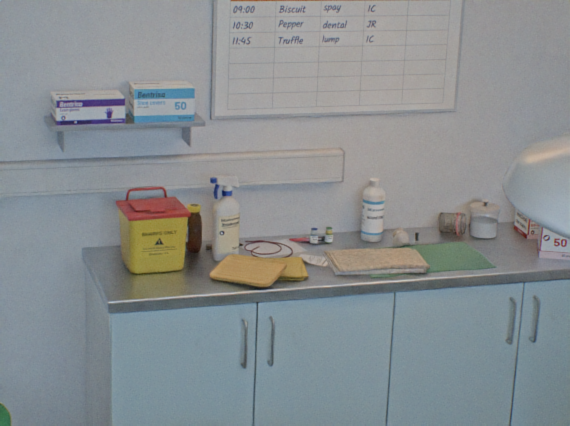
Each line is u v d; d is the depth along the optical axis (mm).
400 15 4118
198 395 3804
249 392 3851
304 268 3917
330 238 4167
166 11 3905
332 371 3914
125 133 3980
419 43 4166
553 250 4111
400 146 4268
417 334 3963
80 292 4090
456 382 4057
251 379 3841
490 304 4009
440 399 4058
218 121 4057
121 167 3958
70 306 4094
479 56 4256
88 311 4056
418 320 3950
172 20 3919
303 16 4024
